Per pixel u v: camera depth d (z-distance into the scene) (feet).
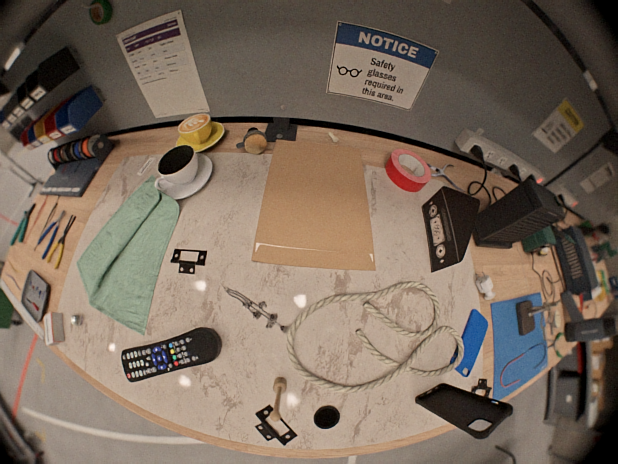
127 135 1.592
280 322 0.885
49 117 0.739
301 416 0.656
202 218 1.131
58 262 0.841
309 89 1.162
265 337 0.845
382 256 1.072
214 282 0.957
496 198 1.382
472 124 1.087
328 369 0.780
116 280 0.883
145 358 0.657
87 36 0.477
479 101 0.889
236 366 0.763
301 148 1.441
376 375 0.759
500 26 0.377
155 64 0.881
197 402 0.642
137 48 0.726
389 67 0.906
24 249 0.815
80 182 1.202
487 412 0.325
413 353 0.775
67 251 0.915
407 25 0.632
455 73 0.790
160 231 1.067
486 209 1.030
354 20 0.684
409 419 0.616
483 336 0.786
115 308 0.802
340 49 0.862
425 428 0.572
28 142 0.750
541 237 0.917
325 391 0.724
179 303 0.883
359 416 0.651
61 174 1.267
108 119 1.245
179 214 1.136
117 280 0.884
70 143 1.204
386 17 0.625
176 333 0.805
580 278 0.701
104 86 0.911
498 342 0.765
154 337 0.774
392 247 1.102
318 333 0.867
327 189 1.265
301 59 0.958
